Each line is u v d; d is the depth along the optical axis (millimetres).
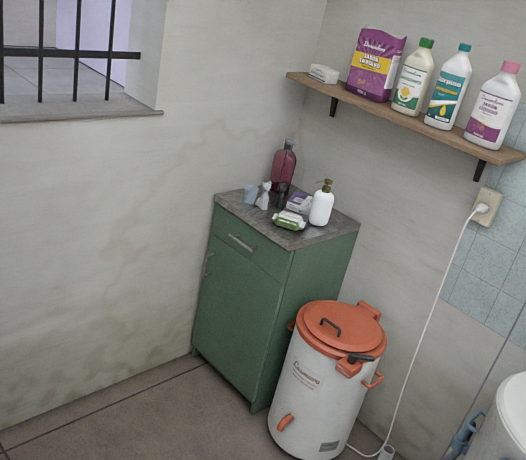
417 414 2267
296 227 2075
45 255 1863
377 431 2439
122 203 1982
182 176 2117
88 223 1922
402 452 2360
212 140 2136
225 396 2468
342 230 2194
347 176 2297
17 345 1957
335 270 2308
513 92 1636
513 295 1886
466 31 1835
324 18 2232
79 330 2124
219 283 2363
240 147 2259
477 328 2005
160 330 2451
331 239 2169
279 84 2243
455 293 2041
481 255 1941
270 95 2237
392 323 2272
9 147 1608
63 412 2217
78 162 1784
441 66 1919
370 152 2194
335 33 2207
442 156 1978
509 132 1795
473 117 1731
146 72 1886
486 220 1875
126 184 1955
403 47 1943
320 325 2039
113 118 1797
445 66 1761
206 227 2343
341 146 2290
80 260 1972
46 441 2084
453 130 1849
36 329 1982
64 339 2094
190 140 2061
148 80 1886
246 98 2155
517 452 1409
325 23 2233
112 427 2200
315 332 2006
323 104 2316
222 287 2353
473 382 2057
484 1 1776
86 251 1972
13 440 2060
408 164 2082
